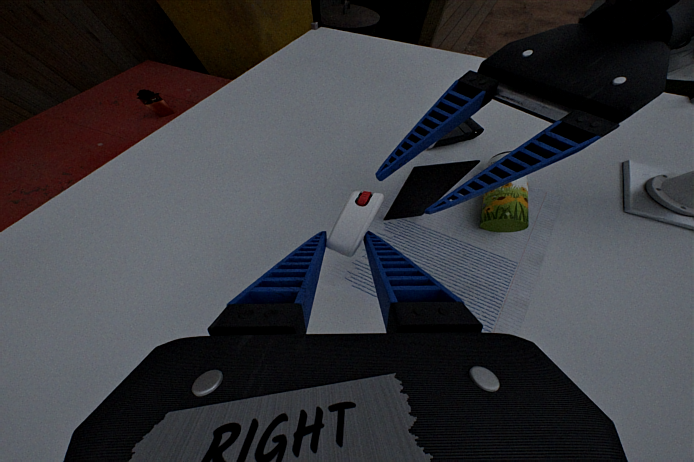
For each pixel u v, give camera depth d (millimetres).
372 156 430
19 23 637
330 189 390
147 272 313
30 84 706
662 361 274
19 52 660
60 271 311
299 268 113
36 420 235
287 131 459
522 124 486
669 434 241
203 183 390
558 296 309
